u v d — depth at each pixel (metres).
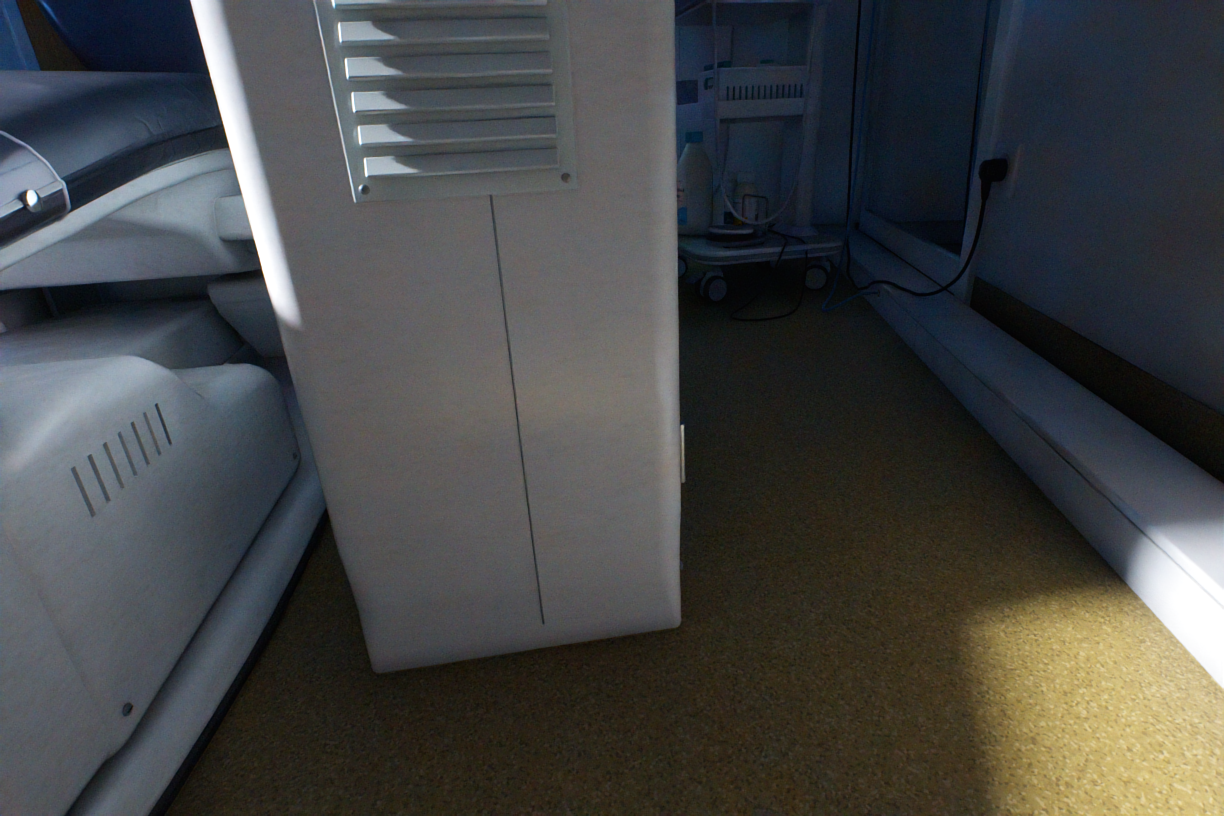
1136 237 0.728
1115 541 0.573
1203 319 0.630
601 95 0.352
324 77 0.328
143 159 0.474
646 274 0.395
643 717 0.455
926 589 0.563
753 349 1.174
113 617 0.393
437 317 0.384
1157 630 0.508
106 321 0.769
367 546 0.436
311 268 0.362
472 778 0.418
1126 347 0.745
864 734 0.434
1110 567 0.579
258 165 0.339
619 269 0.391
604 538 0.466
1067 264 0.867
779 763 0.418
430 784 0.415
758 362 1.110
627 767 0.420
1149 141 0.708
